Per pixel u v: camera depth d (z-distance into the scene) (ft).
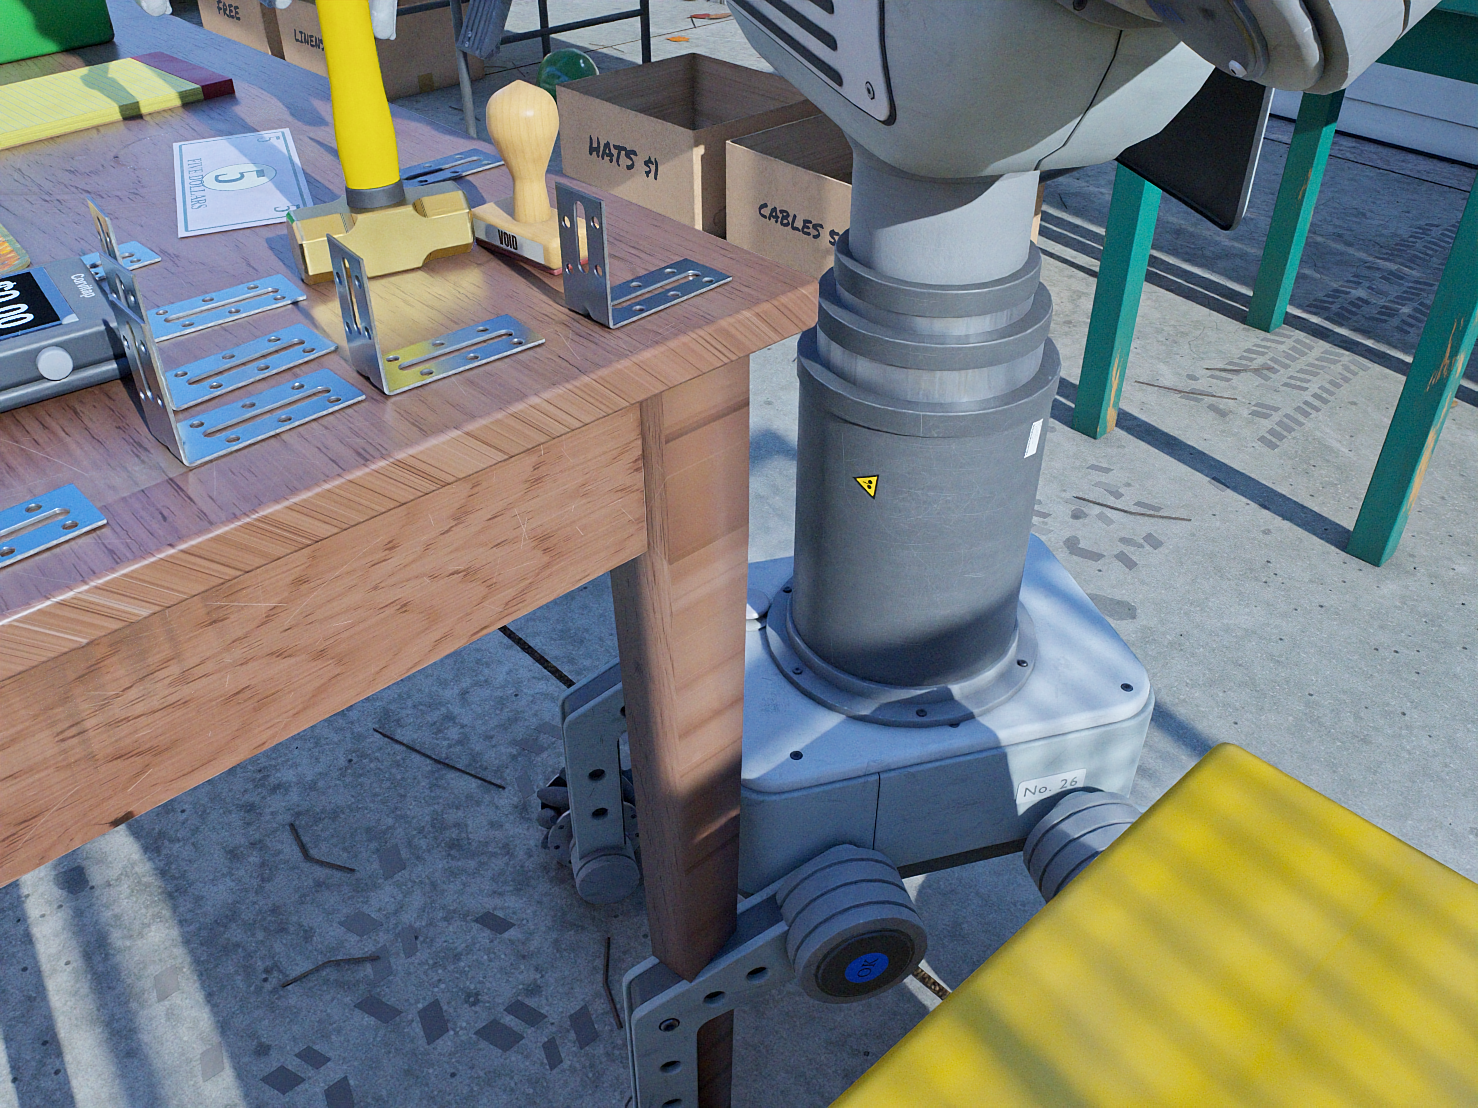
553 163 9.660
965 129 1.623
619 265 1.812
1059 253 8.138
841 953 2.524
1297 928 1.736
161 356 1.590
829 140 8.205
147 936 3.812
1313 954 1.700
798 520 2.695
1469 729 4.506
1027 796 2.801
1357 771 4.343
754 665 2.858
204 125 2.401
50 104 2.444
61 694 1.372
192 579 1.276
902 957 2.592
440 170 2.161
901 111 1.658
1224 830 1.885
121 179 2.152
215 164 2.197
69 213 2.020
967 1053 1.587
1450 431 6.255
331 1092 3.389
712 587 2.038
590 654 4.896
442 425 1.438
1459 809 4.190
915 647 2.632
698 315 1.672
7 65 2.820
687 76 9.434
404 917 3.873
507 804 4.258
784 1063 3.460
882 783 2.640
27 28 2.825
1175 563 5.354
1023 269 2.285
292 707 1.610
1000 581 2.601
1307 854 1.845
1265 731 4.512
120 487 1.336
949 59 1.522
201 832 4.157
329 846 4.108
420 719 4.601
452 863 4.049
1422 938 1.718
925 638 2.617
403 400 1.487
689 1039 2.758
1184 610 5.090
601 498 1.837
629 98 9.154
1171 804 1.930
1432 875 1.808
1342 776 4.325
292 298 1.716
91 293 1.539
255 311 1.688
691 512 1.913
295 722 1.624
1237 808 1.921
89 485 1.340
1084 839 2.682
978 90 1.553
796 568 2.779
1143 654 4.869
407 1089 3.399
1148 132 1.723
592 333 1.630
